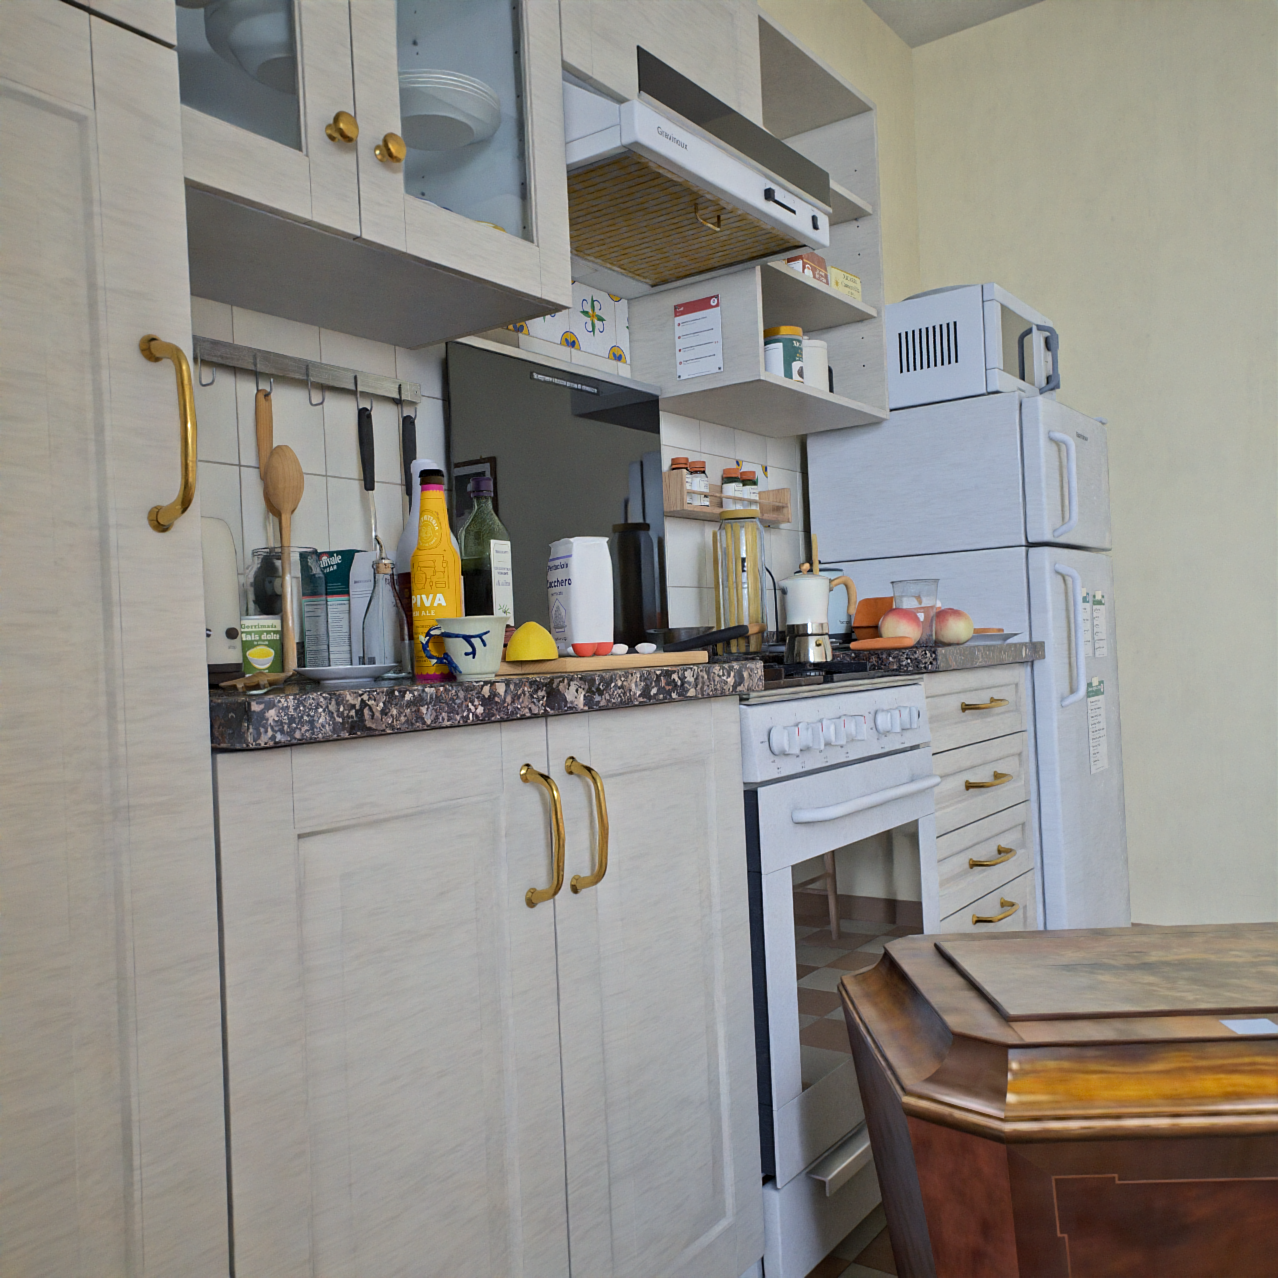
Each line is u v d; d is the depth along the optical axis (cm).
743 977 154.3
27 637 80.5
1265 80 314.4
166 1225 87.0
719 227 195.4
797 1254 158.6
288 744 98.8
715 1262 146.1
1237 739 320.9
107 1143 84.3
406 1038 106.6
